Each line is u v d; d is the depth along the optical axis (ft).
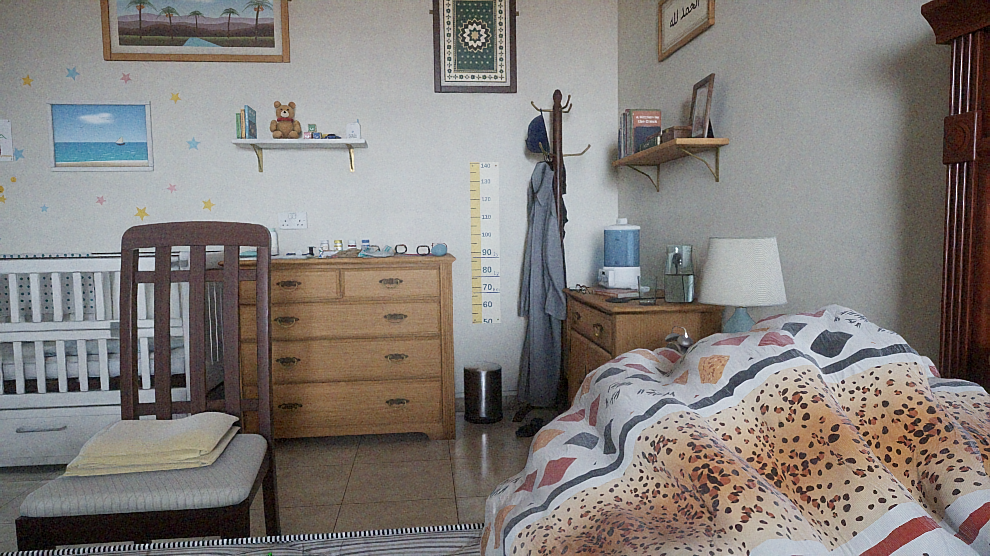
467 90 11.652
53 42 10.949
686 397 2.653
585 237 12.161
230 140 11.365
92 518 4.665
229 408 6.108
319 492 8.448
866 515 2.062
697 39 8.536
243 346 10.050
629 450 2.494
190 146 11.301
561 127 10.948
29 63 10.934
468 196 11.874
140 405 6.038
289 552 3.521
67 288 11.093
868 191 5.339
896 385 2.436
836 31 5.700
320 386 10.216
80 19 10.966
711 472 2.181
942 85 4.560
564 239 12.121
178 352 9.800
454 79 11.651
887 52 5.086
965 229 4.092
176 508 4.670
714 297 6.221
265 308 6.110
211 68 11.243
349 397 10.276
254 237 6.189
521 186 11.962
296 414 10.208
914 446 2.299
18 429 9.130
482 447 10.110
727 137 7.766
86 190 11.179
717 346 2.818
